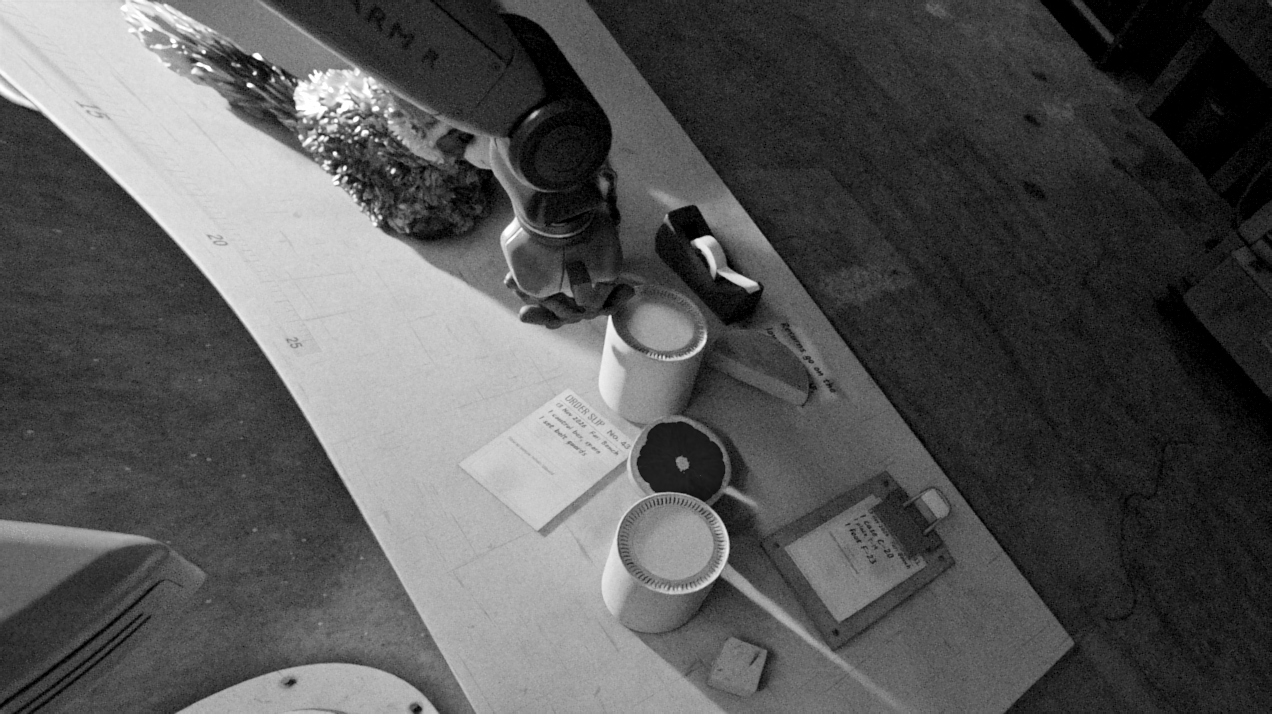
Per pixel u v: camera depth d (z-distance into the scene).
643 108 1.000
